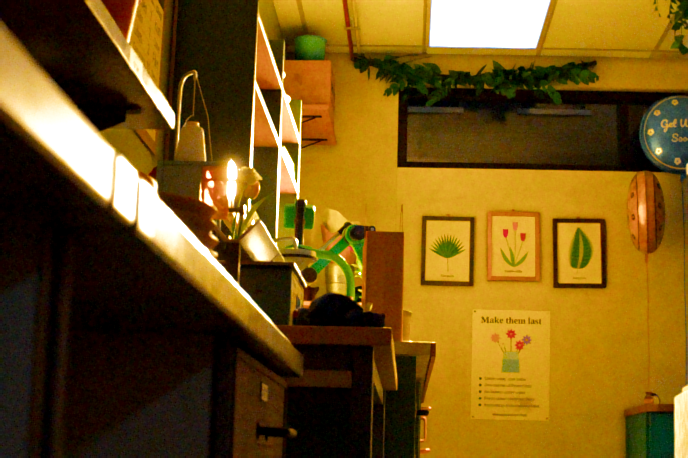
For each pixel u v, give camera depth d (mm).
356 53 6630
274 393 1710
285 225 3688
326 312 2060
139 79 1707
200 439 1275
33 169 570
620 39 6281
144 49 3068
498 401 6230
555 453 6166
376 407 3133
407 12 6016
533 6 5853
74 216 679
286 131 4650
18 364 669
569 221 6375
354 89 6591
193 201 1192
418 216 6439
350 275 3716
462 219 6404
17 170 572
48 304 695
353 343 2022
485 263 6373
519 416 6210
